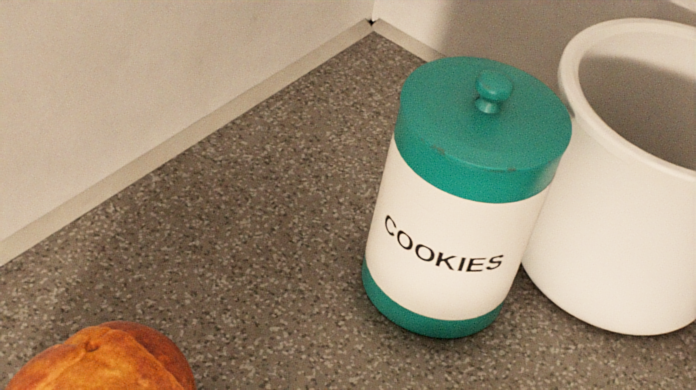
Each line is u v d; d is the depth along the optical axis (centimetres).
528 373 64.0
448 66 60.0
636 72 69.7
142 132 70.4
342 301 65.8
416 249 60.0
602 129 58.1
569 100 60.1
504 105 57.8
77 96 62.6
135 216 68.2
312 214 71.1
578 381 64.2
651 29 67.3
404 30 88.2
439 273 60.5
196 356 60.8
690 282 63.6
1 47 55.2
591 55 66.1
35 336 60.0
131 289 63.7
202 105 74.9
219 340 62.0
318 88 81.5
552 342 66.2
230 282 65.4
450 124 56.0
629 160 57.3
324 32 84.2
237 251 67.4
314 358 62.1
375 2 88.7
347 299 66.0
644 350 67.0
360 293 66.5
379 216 62.4
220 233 68.4
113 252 65.6
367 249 65.6
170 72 69.3
